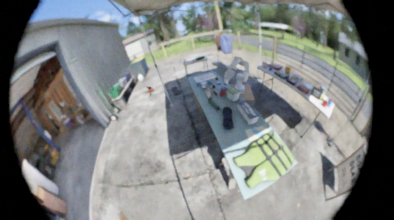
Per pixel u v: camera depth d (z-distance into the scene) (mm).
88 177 1265
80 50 1664
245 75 1124
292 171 832
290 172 839
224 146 806
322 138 834
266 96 2188
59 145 2300
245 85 1498
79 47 1599
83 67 1887
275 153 558
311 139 987
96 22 2113
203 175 1279
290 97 1919
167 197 1078
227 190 1024
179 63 5712
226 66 4026
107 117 2737
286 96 1989
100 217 575
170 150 1725
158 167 1494
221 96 1325
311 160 744
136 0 935
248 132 835
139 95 3708
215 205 894
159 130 2151
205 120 2067
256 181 475
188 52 7815
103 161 1655
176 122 2234
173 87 3407
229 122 912
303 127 1241
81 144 2186
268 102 2026
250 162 599
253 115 863
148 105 3010
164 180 1302
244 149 733
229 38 3057
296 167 837
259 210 644
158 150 1764
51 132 2460
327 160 498
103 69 2954
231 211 770
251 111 905
